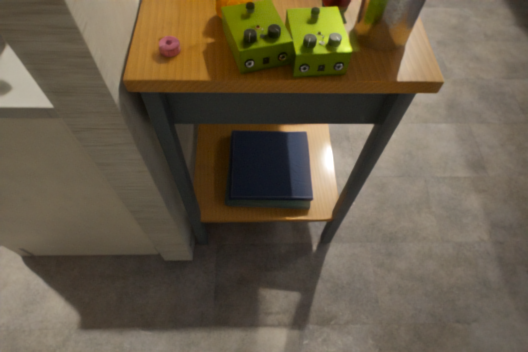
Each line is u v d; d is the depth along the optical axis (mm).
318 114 763
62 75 527
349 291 1309
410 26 610
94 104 583
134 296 1279
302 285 1315
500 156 1635
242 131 1307
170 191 999
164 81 596
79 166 796
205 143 1334
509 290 1327
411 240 1417
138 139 702
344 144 1646
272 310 1268
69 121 620
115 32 594
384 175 1566
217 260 1354
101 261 1339
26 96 619
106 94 564
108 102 580
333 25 598
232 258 1359
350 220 1453
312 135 1367
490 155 1637
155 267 1334
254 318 1253
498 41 2044
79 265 1330
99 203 963
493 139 1684
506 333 1251
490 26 2110
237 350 1200
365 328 1246
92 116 610
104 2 550
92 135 656
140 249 1304
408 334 1240
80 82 540
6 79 638
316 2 712
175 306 1266
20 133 687
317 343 1218
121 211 1010
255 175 1210
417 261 1374
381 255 1382
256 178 1204
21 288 1282
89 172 820
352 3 714
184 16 678
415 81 609
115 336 1211
